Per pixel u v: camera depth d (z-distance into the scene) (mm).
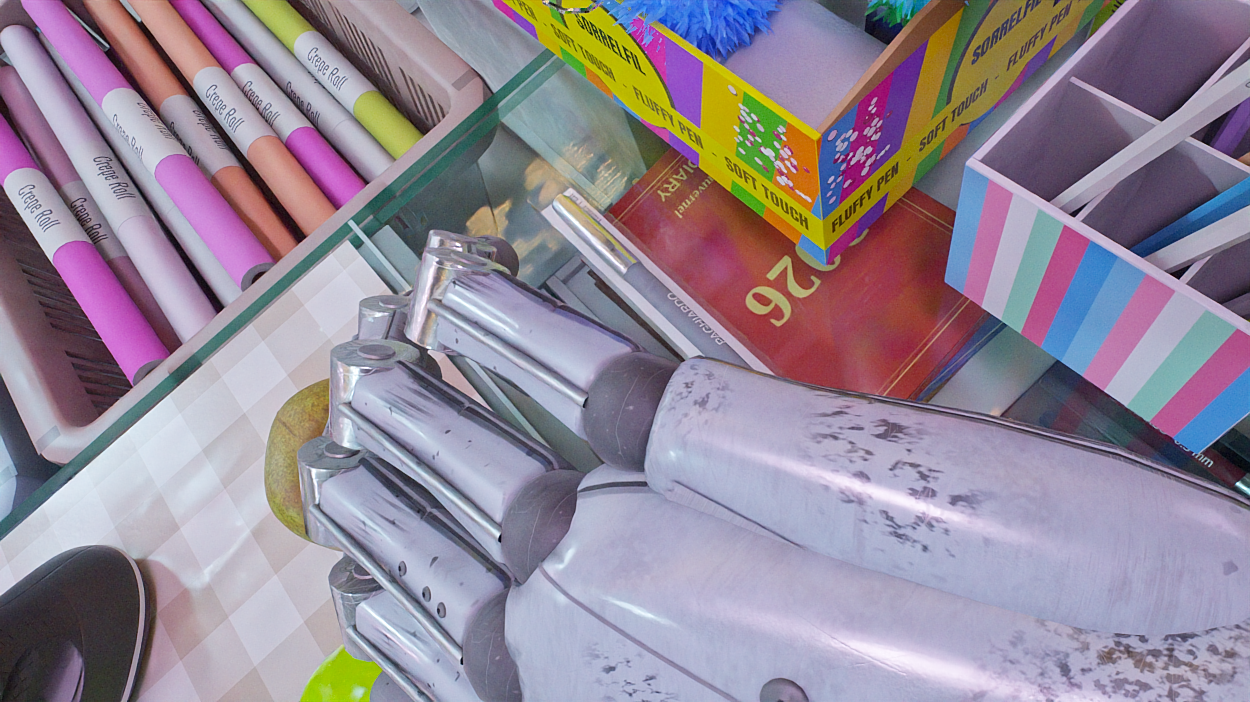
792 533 103
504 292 135
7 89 647
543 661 115
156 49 696
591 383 114
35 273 566
